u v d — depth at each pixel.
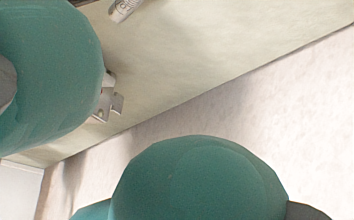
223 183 0.056
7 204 0.586
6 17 0.058
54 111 0.064
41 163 0.584
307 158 0.258
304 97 0.273
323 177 0.245
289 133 0.275
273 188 0.059
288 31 0.243
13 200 0.590
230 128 0.326
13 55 0.057
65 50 0.065
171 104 0.353
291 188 0.262
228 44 0.263
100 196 0.484
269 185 0.059
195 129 0.364
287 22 0.235
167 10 0.241
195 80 0.310
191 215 0.054
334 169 0.240
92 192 0.505
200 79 0.308
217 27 0.249
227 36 0.255
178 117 0.392
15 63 0.057
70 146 0.496
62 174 0.607
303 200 0.252
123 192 0.060
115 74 0.319
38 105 0.061
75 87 0.067
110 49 0.288
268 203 0.058
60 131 0.069
